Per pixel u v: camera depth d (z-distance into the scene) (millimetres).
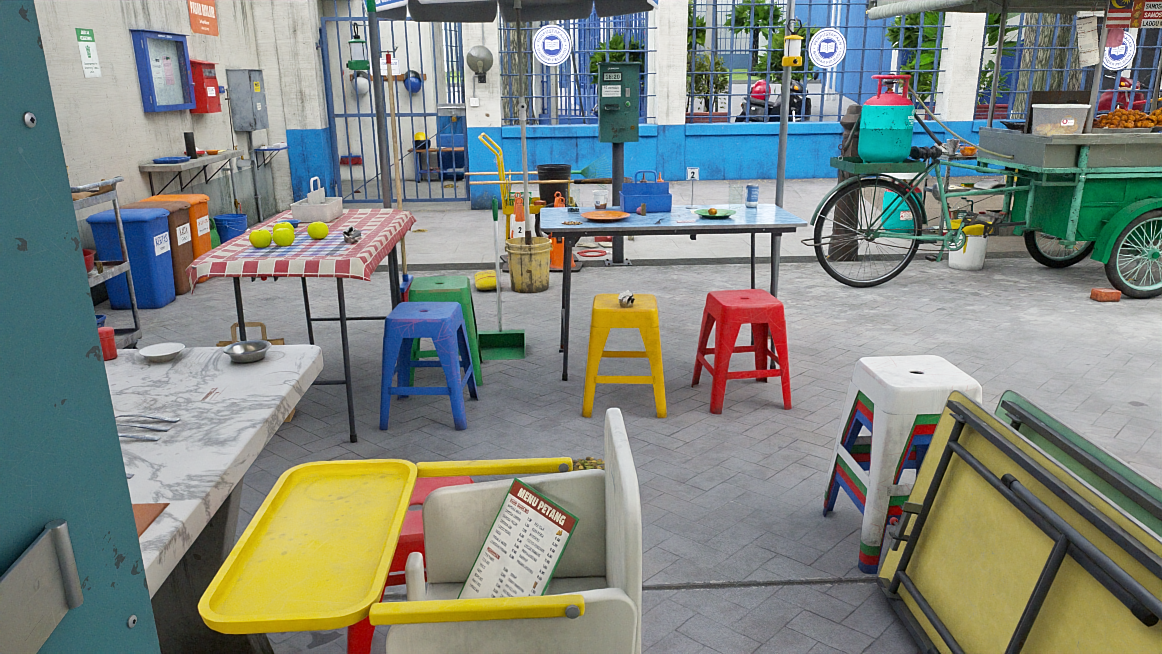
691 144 8859
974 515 1932
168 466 1344
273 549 1128
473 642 1021
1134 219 4977
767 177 9014
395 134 4043
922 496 2161
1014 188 5341
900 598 2142
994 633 1779
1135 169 4953
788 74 4058
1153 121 4981
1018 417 2007
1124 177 4972
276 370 1786
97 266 3829
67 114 4960
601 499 1343
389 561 1071
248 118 7612
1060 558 1560
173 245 5338
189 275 2922
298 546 1135
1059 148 4940
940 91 9049
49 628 419
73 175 5007
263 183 8417
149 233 4985
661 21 8463
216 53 7277
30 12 413
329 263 2902
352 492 1282
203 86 6637
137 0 5864
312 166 8682
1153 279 5132
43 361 427
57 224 434
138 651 509
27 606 400
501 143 8727
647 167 8904
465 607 980
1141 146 4966
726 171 8968
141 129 5875
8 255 403
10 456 407
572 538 1361
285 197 8771
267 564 1093
